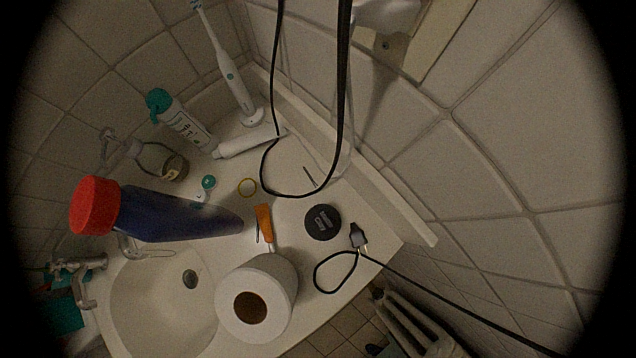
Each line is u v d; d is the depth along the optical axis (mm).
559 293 51
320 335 791
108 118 157
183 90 238
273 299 145
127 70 141
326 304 224
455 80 72
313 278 233
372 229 268
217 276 232
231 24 207
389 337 737
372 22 54
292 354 736
